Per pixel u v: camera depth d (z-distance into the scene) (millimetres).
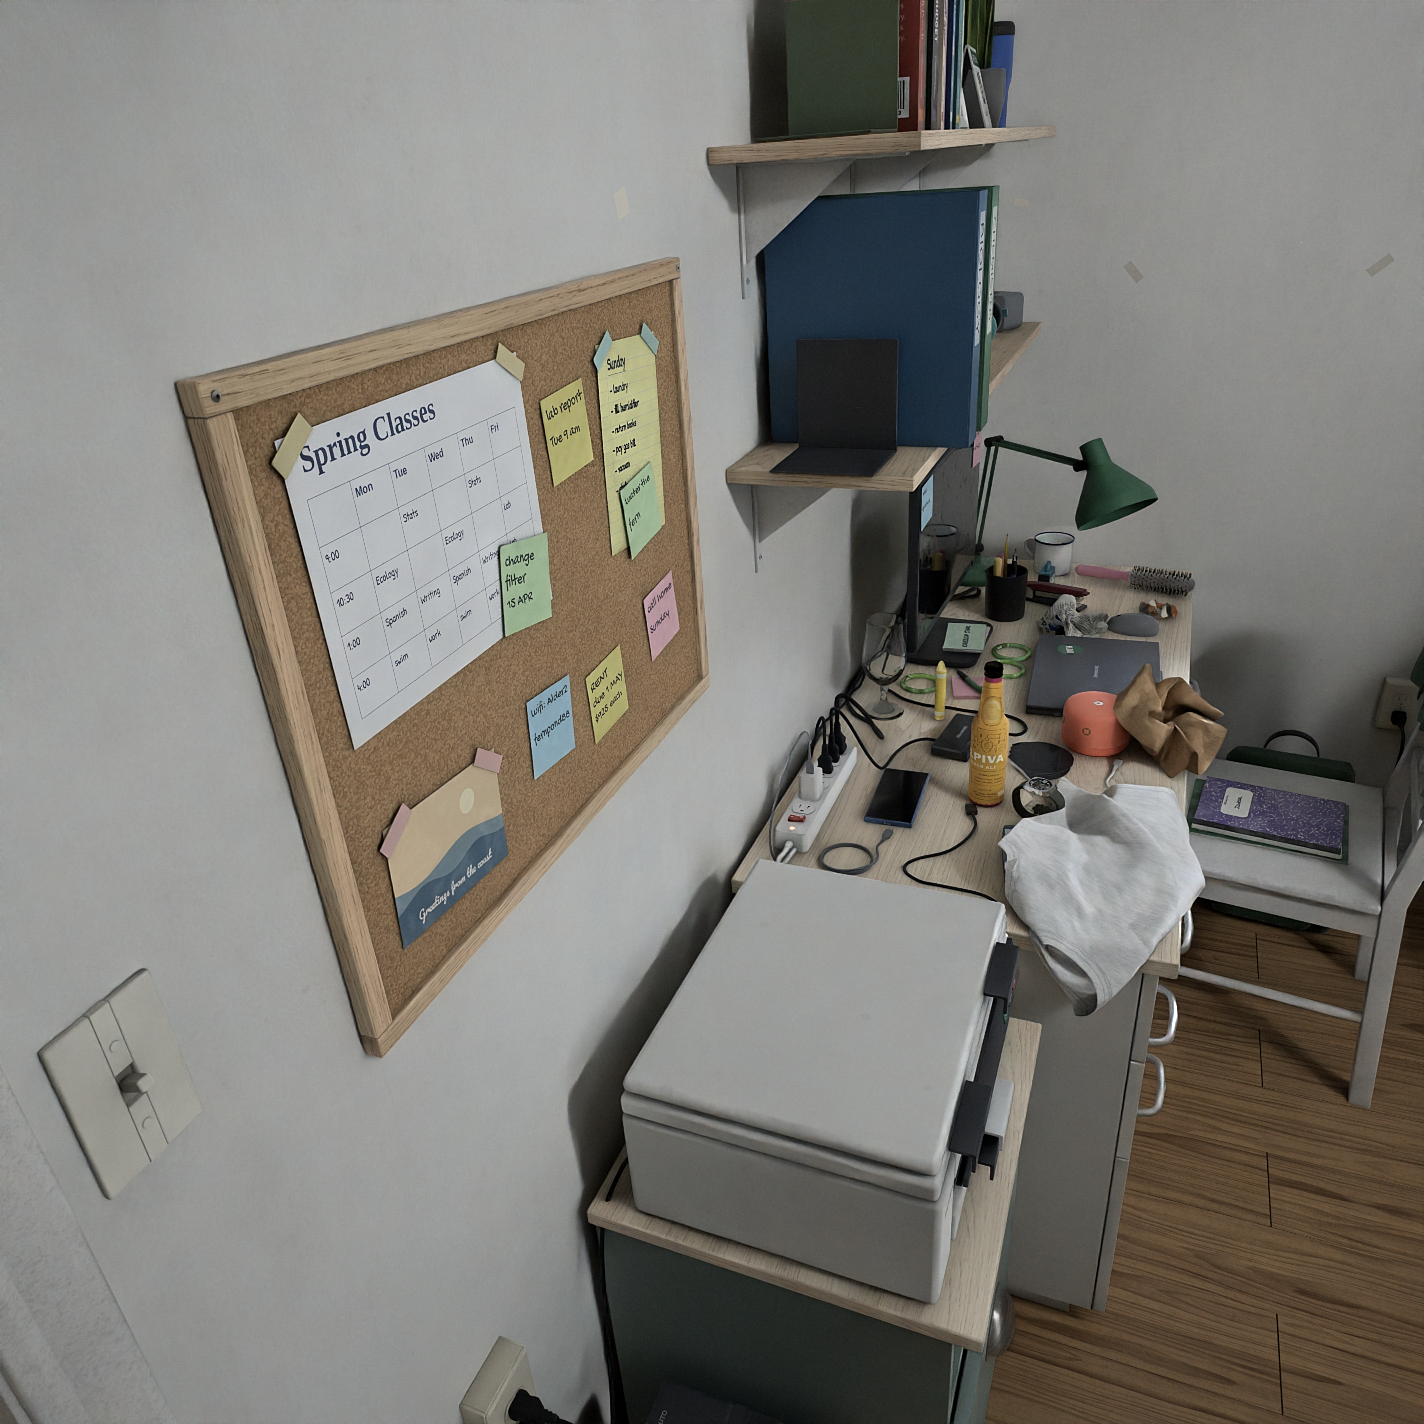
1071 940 1345
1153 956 1315
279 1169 747
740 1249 1138
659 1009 1366
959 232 1256
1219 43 2019
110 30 535
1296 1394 1558
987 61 1932
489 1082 997
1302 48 1977
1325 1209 1817
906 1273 1054
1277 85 2014
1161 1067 1682
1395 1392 1551
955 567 2139
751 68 1280
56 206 520
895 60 1191
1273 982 2301
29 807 544
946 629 2200
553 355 928
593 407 1003
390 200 735
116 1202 623
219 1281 707
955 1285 1086
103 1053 596
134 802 602
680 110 1121
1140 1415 1547
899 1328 1085
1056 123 2175
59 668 550
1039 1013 1424
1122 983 1319
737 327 1336
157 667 605
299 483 669
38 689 541
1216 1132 1970
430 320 765
